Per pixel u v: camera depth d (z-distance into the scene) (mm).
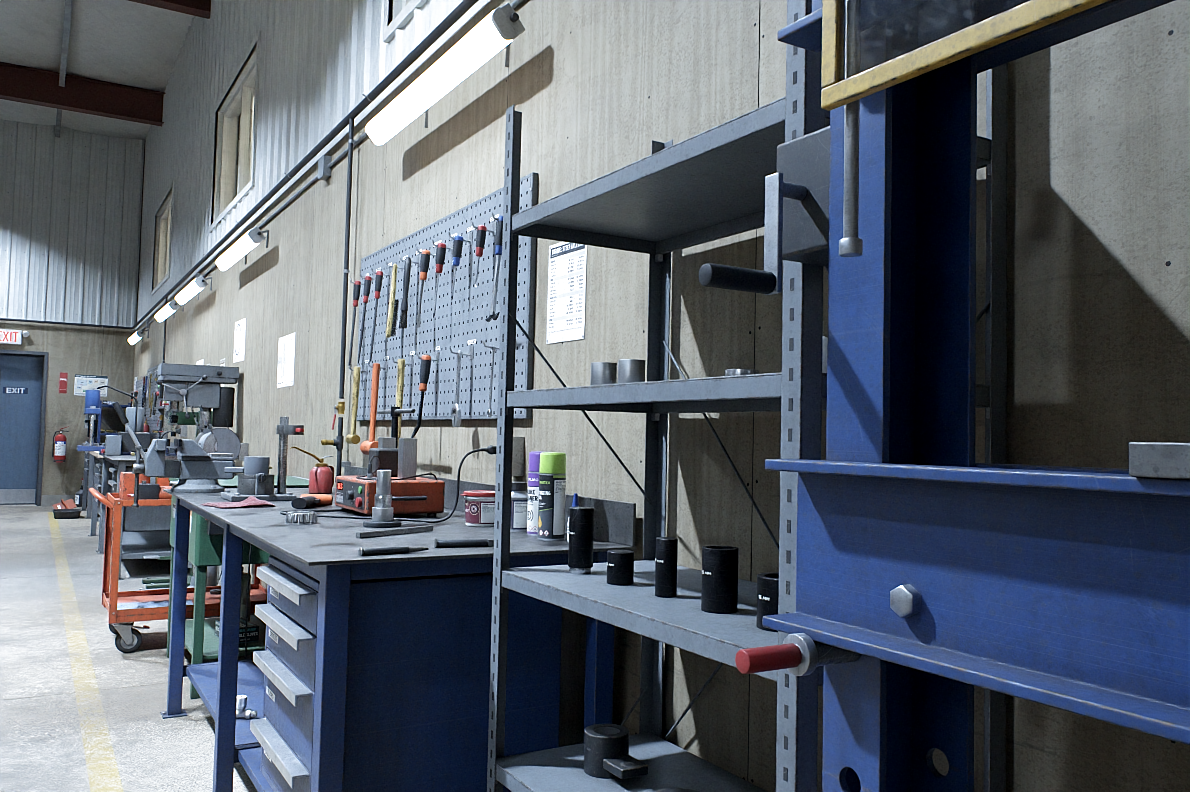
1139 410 1239
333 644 1885
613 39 2447
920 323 1103
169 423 6962
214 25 8597
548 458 2299
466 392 3125
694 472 2064
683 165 1550
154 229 12376
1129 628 729
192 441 3695
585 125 2554
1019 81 1414
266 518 2694
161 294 11436
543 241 2738
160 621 5642
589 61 2551
